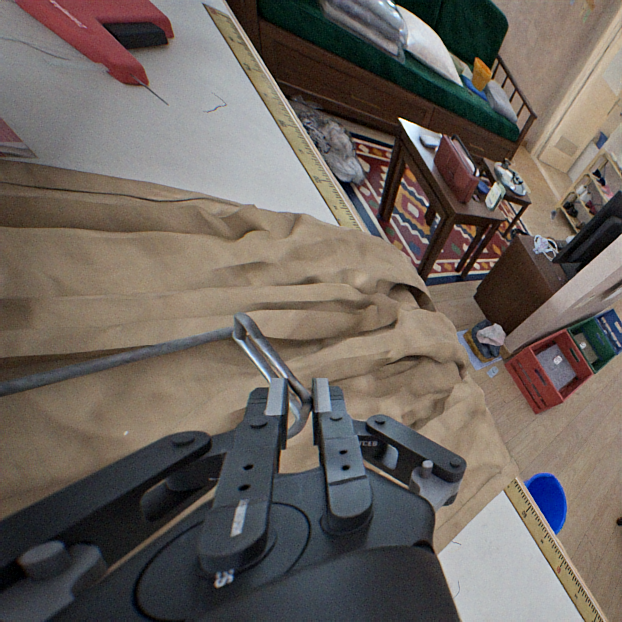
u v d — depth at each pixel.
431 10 1.783
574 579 0.393
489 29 2.042
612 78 3.089
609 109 3.460
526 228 2.612
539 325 1.444
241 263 0.265
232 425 0.212
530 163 3.377
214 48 0.362
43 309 0.180
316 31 1.244
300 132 0.394
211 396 0.229
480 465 0.368
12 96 0.228
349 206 0.402
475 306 1.729
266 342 0.137
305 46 1.262
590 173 2.914
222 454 0.098
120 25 0.285
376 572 0.060
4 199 0.190
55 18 0.251
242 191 0.314
